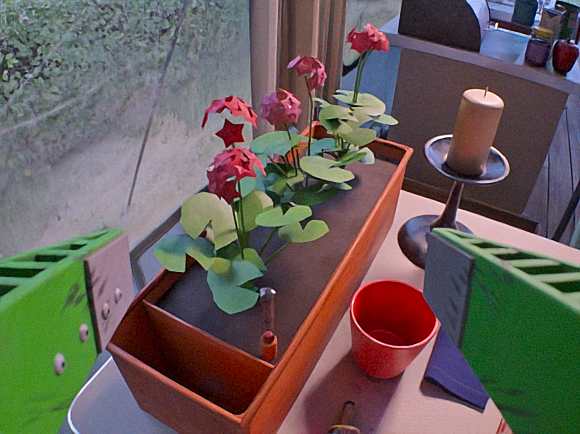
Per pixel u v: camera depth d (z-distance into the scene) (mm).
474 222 794
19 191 2641
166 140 3316
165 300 471
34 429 53
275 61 756
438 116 1346
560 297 54
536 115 1185
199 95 3869
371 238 615
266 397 387
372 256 680
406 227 760
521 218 1247
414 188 1376
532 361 58
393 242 748
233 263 435
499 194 1393
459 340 84
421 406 516
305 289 491
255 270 422
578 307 50
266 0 709
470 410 509
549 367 54
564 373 50
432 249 100
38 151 2920
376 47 532
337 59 1001
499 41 1296
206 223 413
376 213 564
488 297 74
